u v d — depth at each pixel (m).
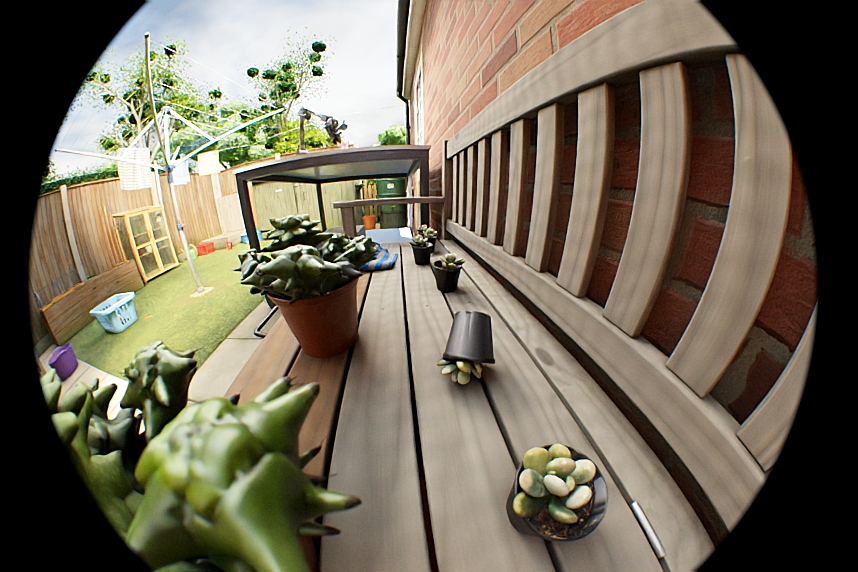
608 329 0.170
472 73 0.497
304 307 0.217
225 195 3.771
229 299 1.359
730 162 0.052
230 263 2.320
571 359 0.248
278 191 3.251
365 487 0.127
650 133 0.098
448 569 0.071
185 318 1.068
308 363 0.256
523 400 0.201
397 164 1.504
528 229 0.384
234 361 0.780
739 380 0.052
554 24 0.164
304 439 0.160
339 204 0.784
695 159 0.083
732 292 0.056
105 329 0.694
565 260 0.239
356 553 0.079
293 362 0.264
